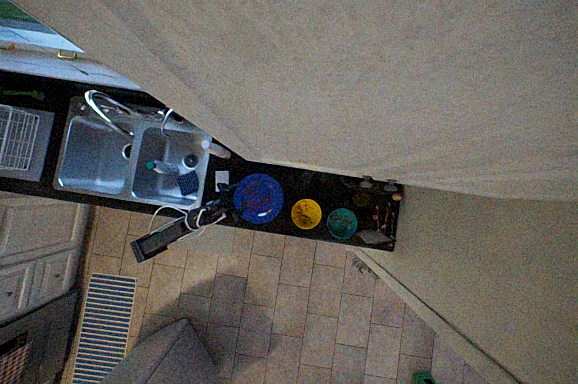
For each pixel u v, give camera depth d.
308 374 1.815
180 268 1.868
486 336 0.514
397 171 0.331
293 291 1.855
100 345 1.825
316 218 0.947
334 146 0.232
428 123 0.132
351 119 0.145
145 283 1.861
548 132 0.120
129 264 1.870
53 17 0.084
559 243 0.405
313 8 0.062
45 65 0.818
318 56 0.084
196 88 0.138
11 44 0.790
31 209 1.401
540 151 0.149
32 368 1.532
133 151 1.002
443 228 0.704
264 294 1.854
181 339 1.635
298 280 1.861
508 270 0.487
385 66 0.084
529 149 0.148
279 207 0.941
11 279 1.351
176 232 0.706
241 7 0.066
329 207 0.988
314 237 0.981
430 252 0.747
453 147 0.184
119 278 1.858
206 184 0.995
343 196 0.991
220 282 1.860
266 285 1.858
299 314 1.844
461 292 0.600
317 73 0.096
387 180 0.456
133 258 1.873
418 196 0.864
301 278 1.862
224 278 1.862
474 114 0.111
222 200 0.706
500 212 0.525
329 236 0.981
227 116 0.196
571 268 0.384
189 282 1.861
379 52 0.076
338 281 1.860
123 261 1.872
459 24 0.060
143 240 0.741
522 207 0.478
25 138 1.004
